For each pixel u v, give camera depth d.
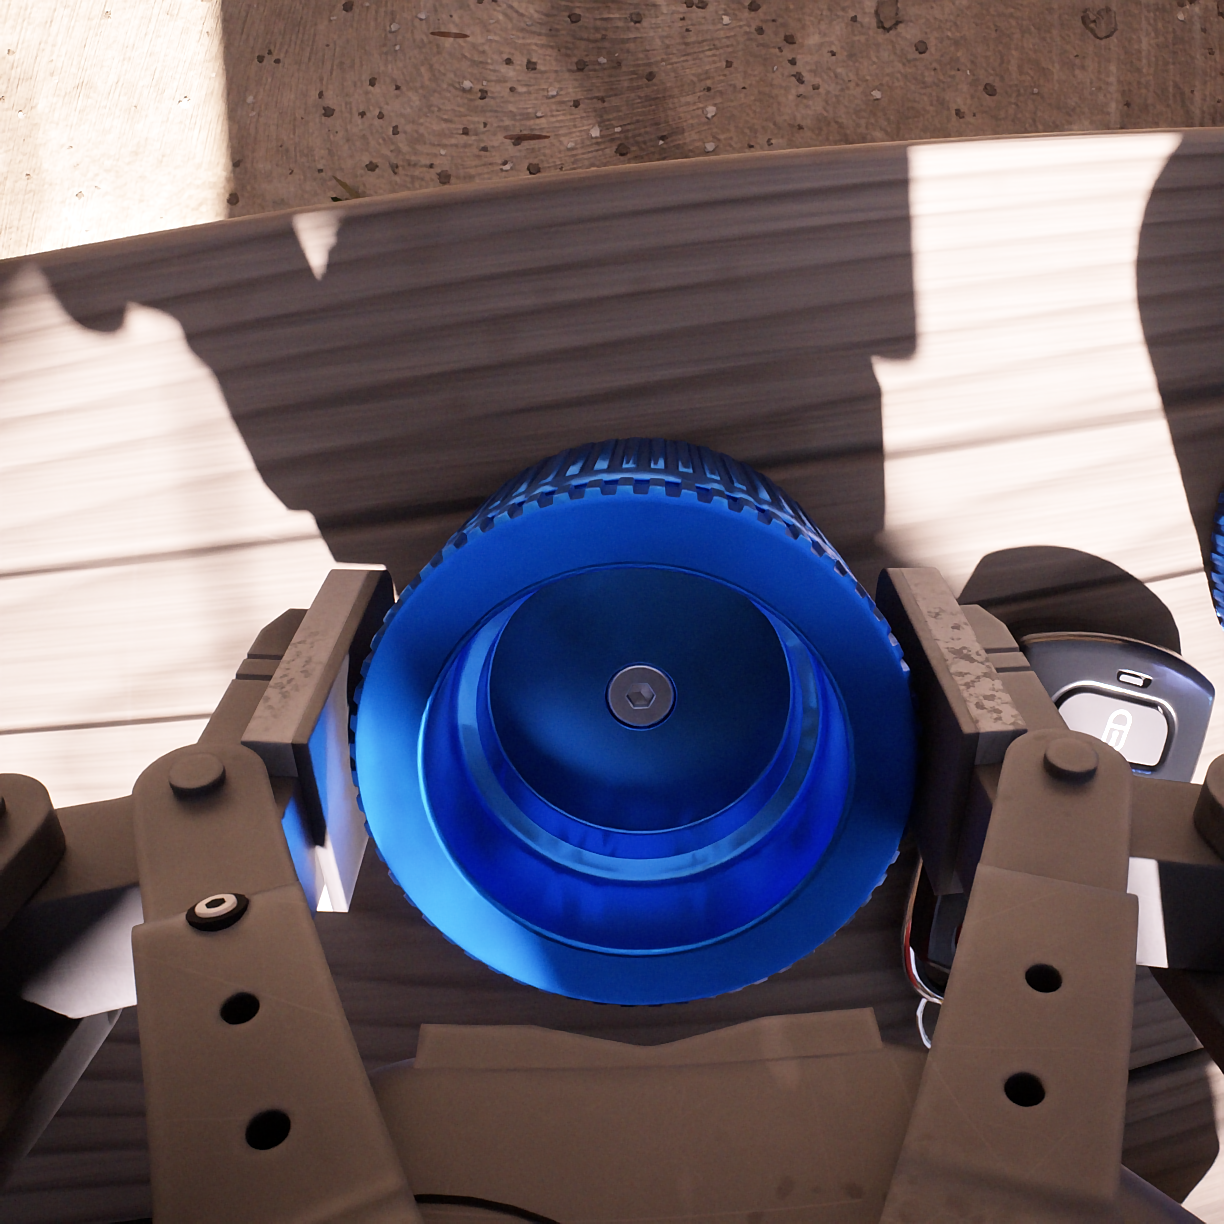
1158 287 0.148
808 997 0.152
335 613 0.105
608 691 0.122
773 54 0.719
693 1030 0.150
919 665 0.110
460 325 0.133
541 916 0.103
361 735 0.095
